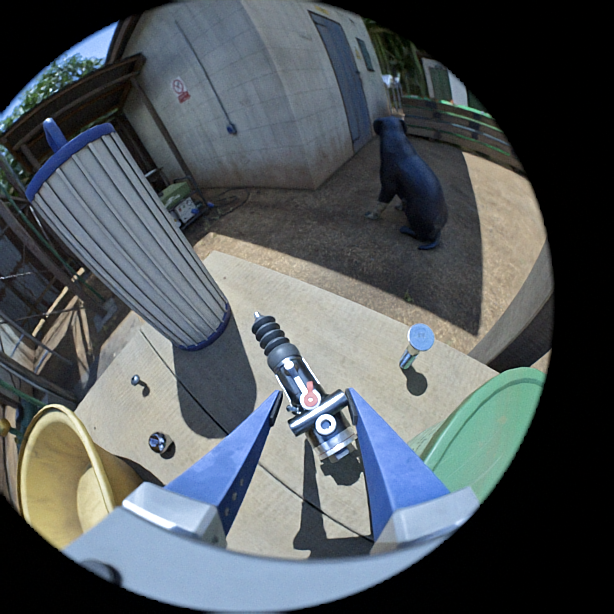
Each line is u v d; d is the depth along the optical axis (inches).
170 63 47.63
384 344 6.73
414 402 5.12
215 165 93.78
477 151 55.06
